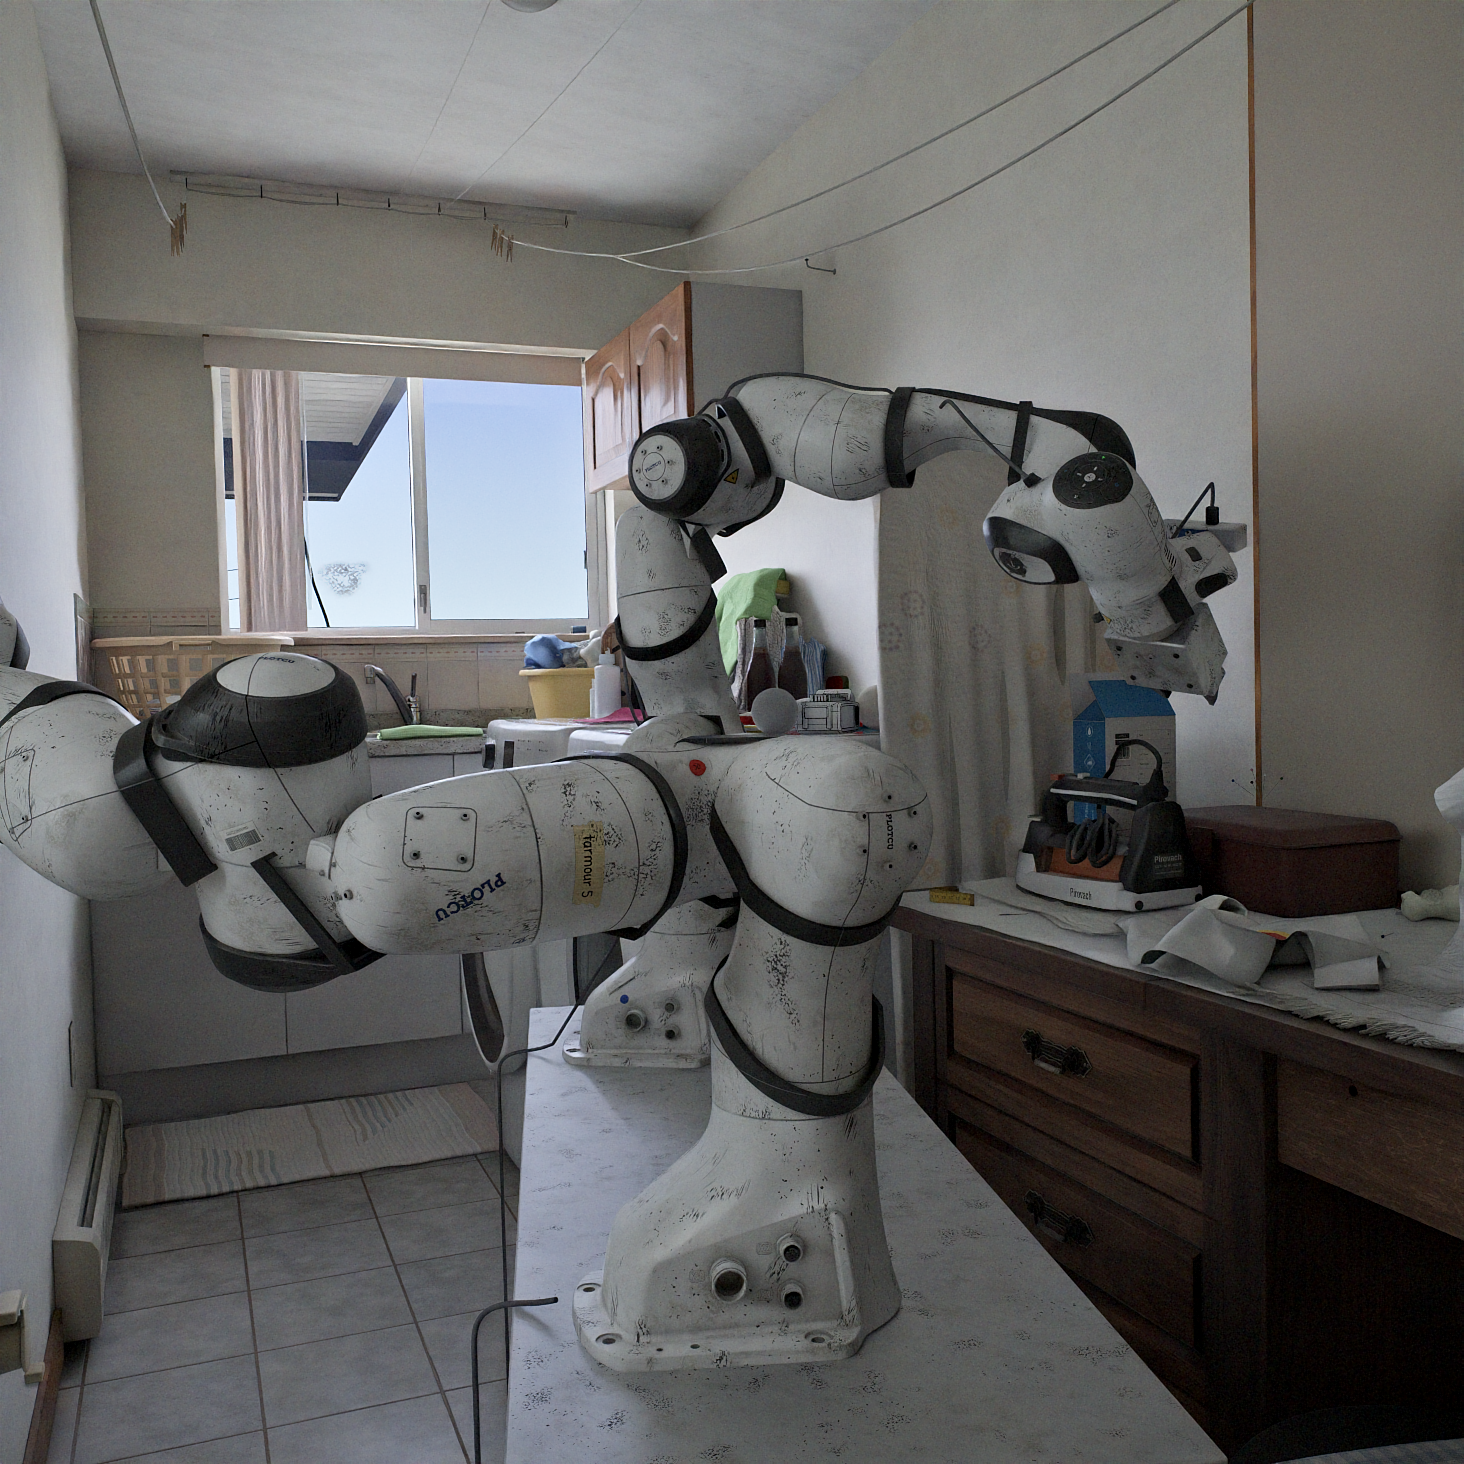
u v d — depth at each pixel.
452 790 0.835
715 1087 0.952
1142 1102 1.433
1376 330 1.851
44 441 2.708
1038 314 2.627
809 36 3.064
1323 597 1.954
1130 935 1.508
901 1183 1.187
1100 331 2.455
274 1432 2.014
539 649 3.942
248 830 0.826
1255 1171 1.280
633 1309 0.899
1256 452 2.088
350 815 0.833
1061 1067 1.543
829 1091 0.920
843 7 2.935
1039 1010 1.605
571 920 0.851
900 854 0.855
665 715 1.569
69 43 3.009
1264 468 2.050
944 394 1.465
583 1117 1.388
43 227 2.884
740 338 3.534
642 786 0.872
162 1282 2.535
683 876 0.896
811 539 3.599
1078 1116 1.545
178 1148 3.256
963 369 2.882
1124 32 1.541
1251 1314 1.292
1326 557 1.946
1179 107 2.244
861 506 3.331
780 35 3.056
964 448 1.489
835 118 3.382
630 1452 0.784
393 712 4.189
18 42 2.510
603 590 4.535
